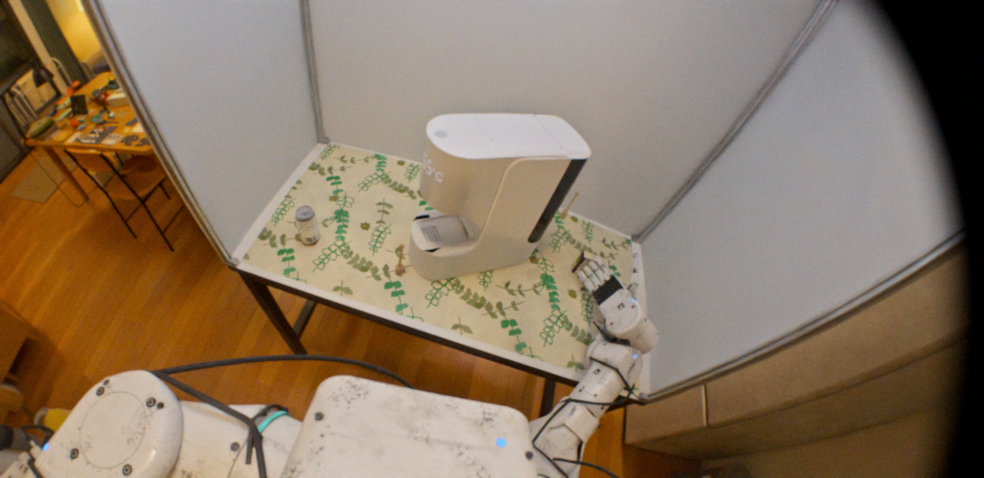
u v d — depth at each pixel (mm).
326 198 907
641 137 669
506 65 656
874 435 479
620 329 549
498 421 157
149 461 174
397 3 591
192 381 1395
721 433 917
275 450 216
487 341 740
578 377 714
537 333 758
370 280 791
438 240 737
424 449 137
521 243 749
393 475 124
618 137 698
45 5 1548
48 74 1030
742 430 839
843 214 254
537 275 837
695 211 671
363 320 1613
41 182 2013
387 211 898
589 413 526
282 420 247
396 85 793
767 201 427
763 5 283
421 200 925
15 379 1205
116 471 162
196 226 1822
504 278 823
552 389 1289
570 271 854
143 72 359
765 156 431
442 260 724
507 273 831
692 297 634
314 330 1569
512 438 149
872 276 203
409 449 136
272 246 818
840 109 235
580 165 543
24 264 1600
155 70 378
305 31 686
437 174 533
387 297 773
